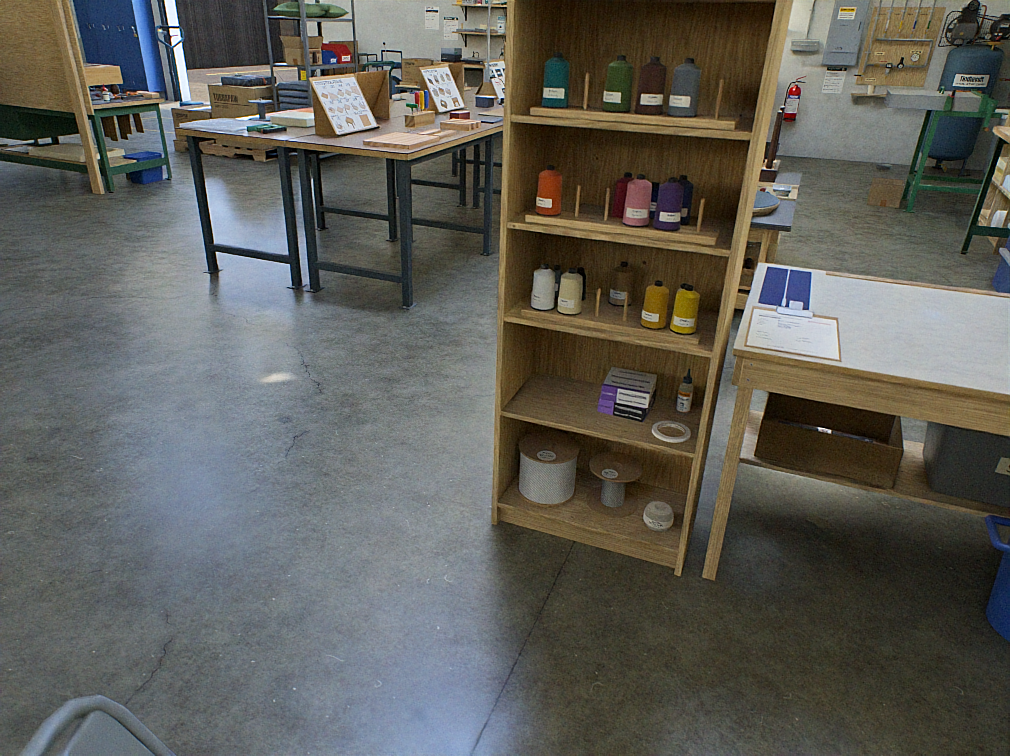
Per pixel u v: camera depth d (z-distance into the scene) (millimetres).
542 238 2276
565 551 2305
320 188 5477
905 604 2149
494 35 10104
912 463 2432
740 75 1895
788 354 1835
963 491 2247
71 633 1959
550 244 2274
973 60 7803
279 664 1880
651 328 1974
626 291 2162
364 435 2900
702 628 2033
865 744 1731
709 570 2198
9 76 6245
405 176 3844
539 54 1952
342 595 2104
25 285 4295
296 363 3472
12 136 6584
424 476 2655
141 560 2217
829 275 2423
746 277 4337
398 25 10553
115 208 5948
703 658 1939
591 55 2009
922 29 8334
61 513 2410
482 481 2637
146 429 2895
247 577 2161
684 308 1921
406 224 3957
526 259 2176
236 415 3013
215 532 2341
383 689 1819
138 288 4315
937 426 2296
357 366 3463
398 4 10433
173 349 3571
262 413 3034
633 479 2269
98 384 3222
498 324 2100
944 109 6241
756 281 2348
